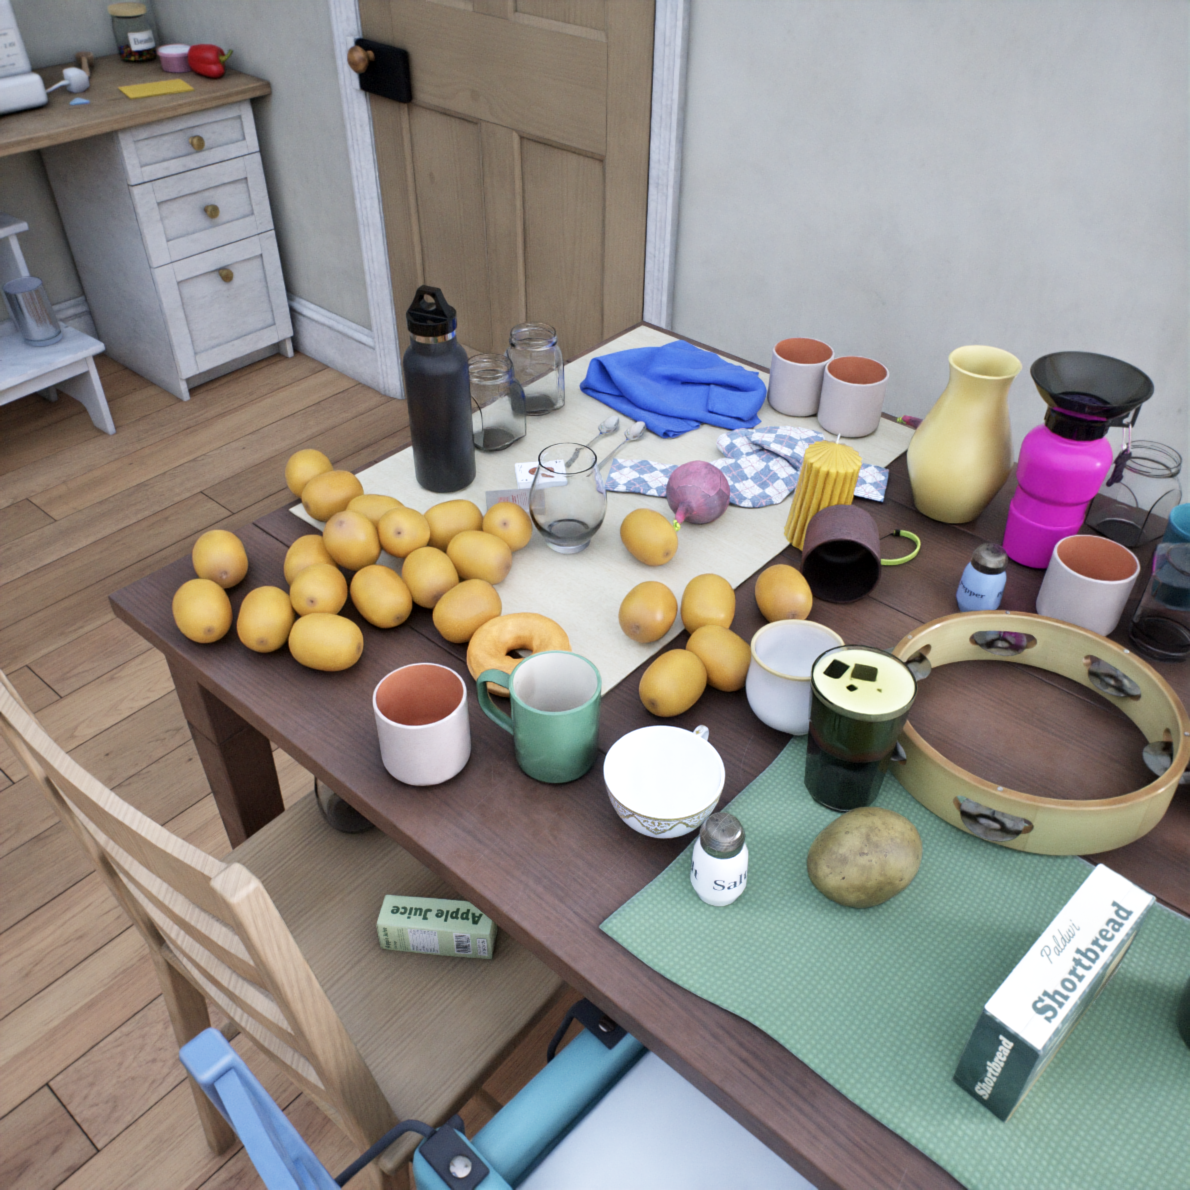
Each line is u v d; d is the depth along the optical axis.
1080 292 1.654
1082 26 1.489
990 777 0.979
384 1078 1.069
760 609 1.124
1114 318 1.639
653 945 0.840
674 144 1.985
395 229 2.668
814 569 1.189
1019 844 0.903
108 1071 1.535
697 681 1.013
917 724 1.029
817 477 1.175
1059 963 0.730
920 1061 0.774
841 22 1.701
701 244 2.076
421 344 1.200
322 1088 1.008
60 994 1.624
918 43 1.640
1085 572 1.156
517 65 2.170
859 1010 0.803
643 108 2.019
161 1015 1.599
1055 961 0.731
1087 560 1.147
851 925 0.857
